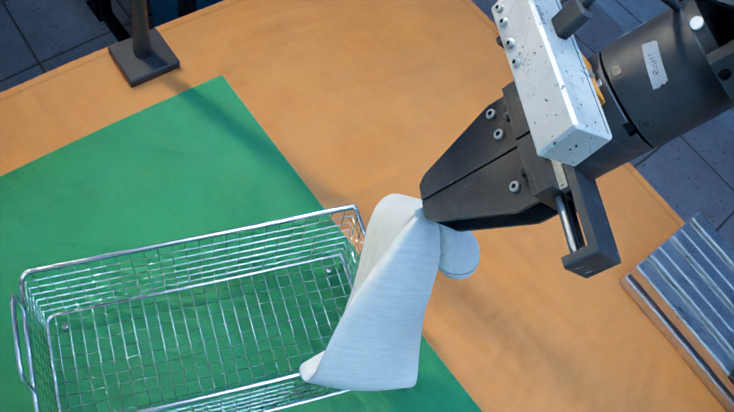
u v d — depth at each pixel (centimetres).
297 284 64.2
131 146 68.8
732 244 191.1
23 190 64.2
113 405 55.5
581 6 29.9
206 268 63.5
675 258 68.2
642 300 68.2
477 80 81.5
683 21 30.2
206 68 75.7
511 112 37.3
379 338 46.7
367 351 47.0
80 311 57.9
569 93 28.9
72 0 196.7
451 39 84.4
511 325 65.8
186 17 79.2
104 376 55.4
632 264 71.8
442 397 60.9
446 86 80.2
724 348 64.4
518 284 68.2
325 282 64.8
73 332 58.1
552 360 64.6
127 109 71.2
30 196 64.0
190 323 60.5
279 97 75.2
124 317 59.7
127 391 56.4
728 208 197.9
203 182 68.1
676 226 75.5
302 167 71.1
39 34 188.1
